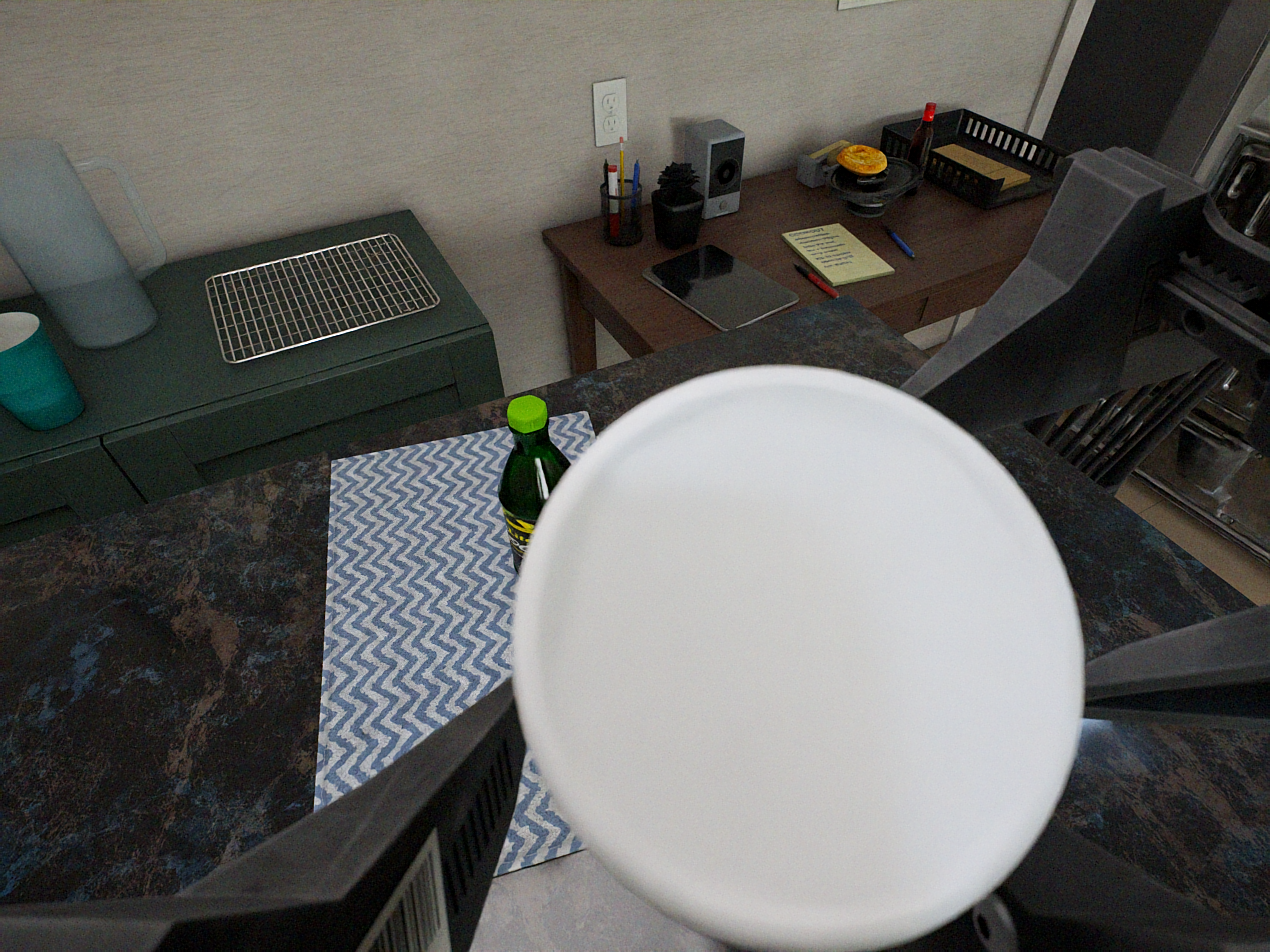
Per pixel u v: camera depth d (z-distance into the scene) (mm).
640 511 50
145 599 651
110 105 995
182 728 563
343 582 657
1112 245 154
